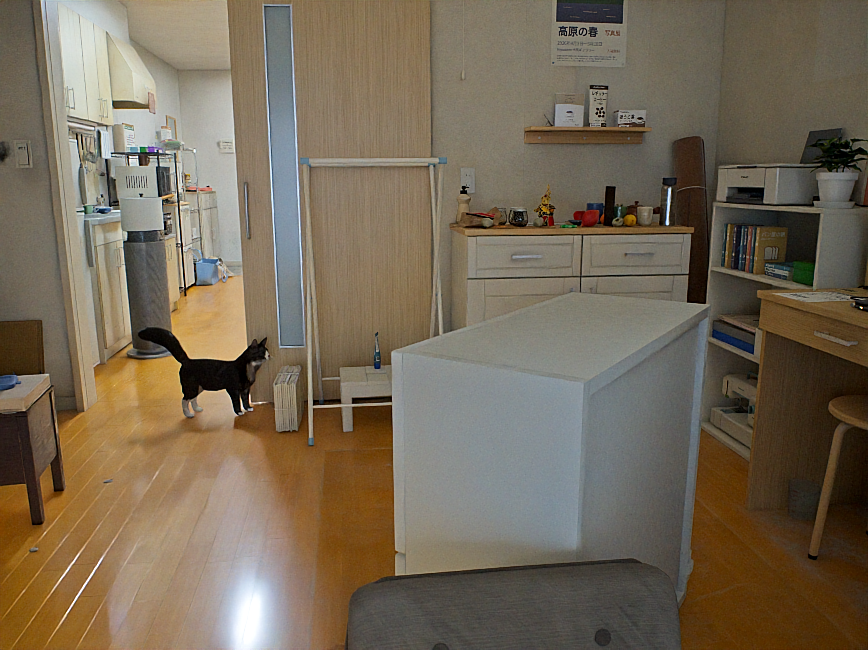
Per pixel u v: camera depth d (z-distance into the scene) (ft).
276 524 7.011
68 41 13.347
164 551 6.489
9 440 6.758
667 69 10.640
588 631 2.996
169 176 19.661
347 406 9.270
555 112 10.362
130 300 13.567
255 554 6.441
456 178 10.598
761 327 6.807
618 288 9.657
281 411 9.530
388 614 2.926
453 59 10.228
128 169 18.565
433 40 10.138
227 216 28.430
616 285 9.644
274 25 9.729
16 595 5.767
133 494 7.684
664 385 4.593
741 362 9.641
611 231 9.499
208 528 6.927
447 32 10.138
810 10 8.600
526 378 3.379
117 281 13.886
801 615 5.460
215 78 27.272
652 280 9.694
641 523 4.526
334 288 10.564
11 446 6.774
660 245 9.603
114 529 6.900
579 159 10.767
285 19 9.731
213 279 23.775
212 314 18.215
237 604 5.668
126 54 16.198
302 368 10.763
